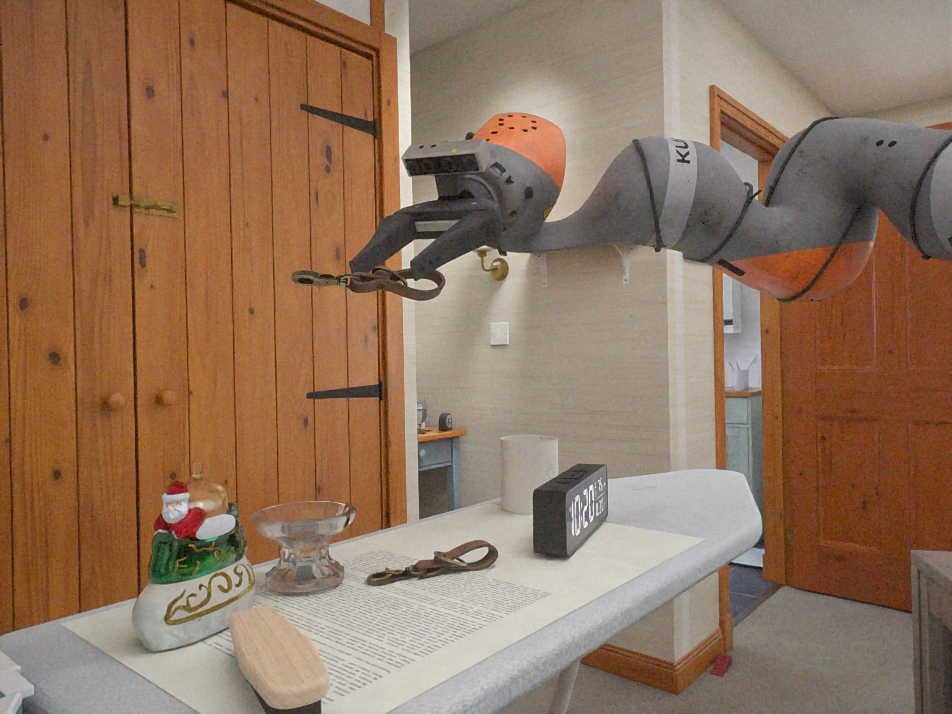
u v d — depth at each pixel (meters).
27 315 1.372
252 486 1.741
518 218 0.799
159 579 0.536
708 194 0.819
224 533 0.574
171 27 1.600
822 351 3.079
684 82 2.353
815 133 0.849
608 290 2.373
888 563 2.910
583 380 2.444
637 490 1.108
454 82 2.820
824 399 3.066
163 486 1.571
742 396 3.875
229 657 0.519
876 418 2.933
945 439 2.778
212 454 1.661
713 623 2.482
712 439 2.500
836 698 2.181
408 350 2.155
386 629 0.565
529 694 2.238
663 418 2.250
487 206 0.695
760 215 0.836
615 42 2.342
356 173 2.009
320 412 1.901
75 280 1.439
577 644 0.557
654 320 2.265
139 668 0.504
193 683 0.479
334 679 0.480
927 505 2.823
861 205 0.827
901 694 2.201
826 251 0.834
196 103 1.643
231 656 0.520
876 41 2.963
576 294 2.457
